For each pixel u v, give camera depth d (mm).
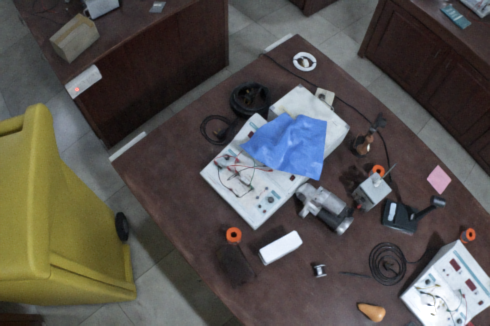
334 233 1386
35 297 1494
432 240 1367
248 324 1236
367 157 1530
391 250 1347
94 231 1669
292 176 1353
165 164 1503
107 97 2091
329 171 1499
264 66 1732
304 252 1354
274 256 1268
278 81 1693
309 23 3092
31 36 3084
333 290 1290
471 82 2057
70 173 1482
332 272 1320
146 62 2117
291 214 1419
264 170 1333
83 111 2011
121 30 1851
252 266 1331
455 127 2457
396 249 1348
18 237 936
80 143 2540
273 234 1384
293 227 1397
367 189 1326
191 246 1360
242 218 1403
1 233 938
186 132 1569
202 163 1508
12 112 2672
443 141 2593
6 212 970
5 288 1137
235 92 1600
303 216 1389
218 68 2779
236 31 3022
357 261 1337
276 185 1388
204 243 1366
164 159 1513
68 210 1344
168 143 1545
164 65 2272
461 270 1178
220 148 1538
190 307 2074
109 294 1609
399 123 1610
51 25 1906
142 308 2058
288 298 1279
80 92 1805
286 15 3131
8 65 2920
